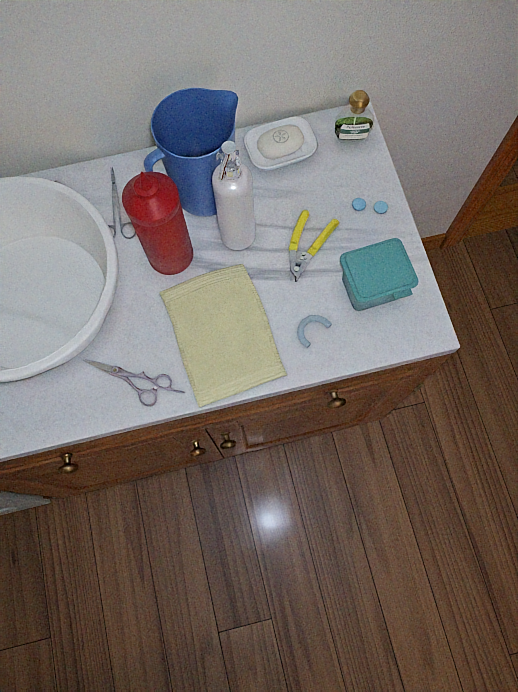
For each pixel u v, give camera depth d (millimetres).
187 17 826
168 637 1510
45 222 959
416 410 1678
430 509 1595
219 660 1491
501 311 1765
